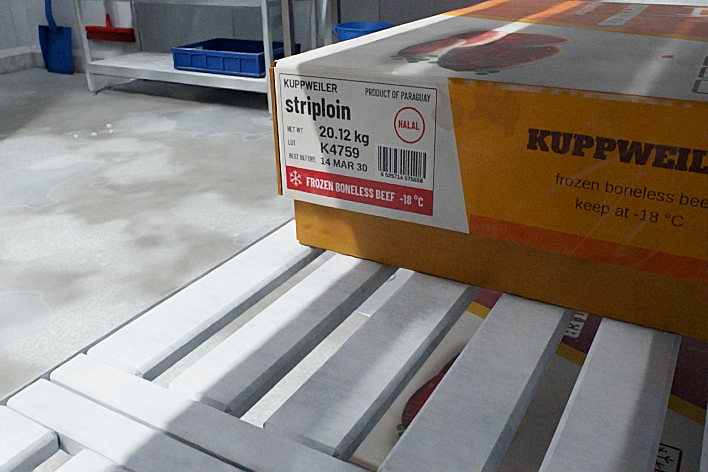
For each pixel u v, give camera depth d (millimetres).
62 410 405
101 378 434
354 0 3478
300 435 383
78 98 3951
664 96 408
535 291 508
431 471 354
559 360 857
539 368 439
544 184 463
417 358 454
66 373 440
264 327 487
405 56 551
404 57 547
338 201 561
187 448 374
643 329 475
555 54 549
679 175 415
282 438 380
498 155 472
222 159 2819
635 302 471
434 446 372
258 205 2337
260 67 3372
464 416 394
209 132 3206
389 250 564
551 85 441
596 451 365
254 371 439
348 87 512
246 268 573
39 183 2594
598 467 354
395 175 522
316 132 544
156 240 2087
